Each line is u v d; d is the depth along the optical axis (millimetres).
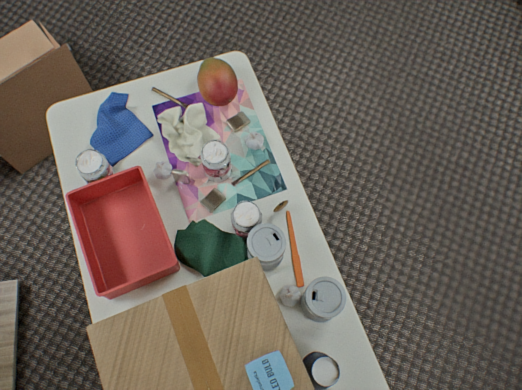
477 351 1783
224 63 1267
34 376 1748
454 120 2150
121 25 2344
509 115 2160
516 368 1762
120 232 1182
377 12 2377
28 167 2038
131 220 1194
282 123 2142
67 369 1757
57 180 2037
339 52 2287
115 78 2229
